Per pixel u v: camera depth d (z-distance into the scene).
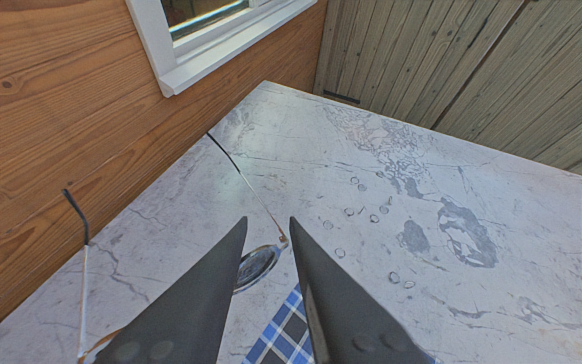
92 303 0.380
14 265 0.446
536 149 1.682
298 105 0.792
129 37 0.484
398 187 0.591
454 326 0.399
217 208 0.511
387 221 0.523
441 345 0.380
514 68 1.412
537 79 1.404
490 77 1.492
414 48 1.533
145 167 0.652
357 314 0.057
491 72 1.455
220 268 0.080
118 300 0.385
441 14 1.360
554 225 0.552
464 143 0.728
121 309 0.377
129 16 0.469
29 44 0.354
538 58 1.341
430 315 0.407
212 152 0.619
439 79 1.600
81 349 0.120
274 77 1.226
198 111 0.770
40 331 0.352
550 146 1.627
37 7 0.348
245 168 0.592
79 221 0.533
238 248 0.108
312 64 1.782
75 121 0.450
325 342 0.055
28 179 0.416
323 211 0.527
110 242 0.445
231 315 0.384
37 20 0.353
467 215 0.551
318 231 0.494
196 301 0.061
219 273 0.076
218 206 0.515
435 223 0.530
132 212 0.489
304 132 0.702
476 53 1.420
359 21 1.554
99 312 0.373
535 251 0.504
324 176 0.595
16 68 0.351
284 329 0.376
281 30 1.100
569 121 1.488
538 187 0.629
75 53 0.410
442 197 0.581
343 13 1.559
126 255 0.432
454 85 1.588
